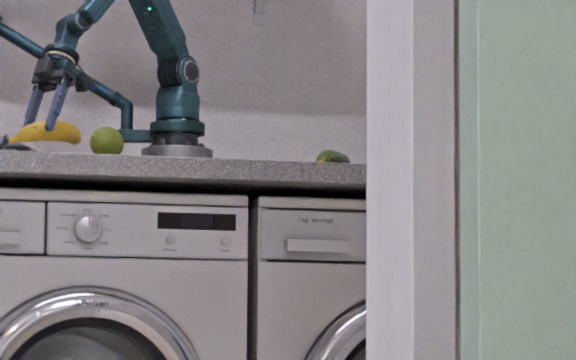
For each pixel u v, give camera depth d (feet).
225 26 12.376
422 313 5.258
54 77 10.418
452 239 5.308
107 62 12.146
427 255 5.284
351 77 12.551
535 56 4.161
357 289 10.492
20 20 12.038
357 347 10.330
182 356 10.030
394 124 5.513
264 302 10.349
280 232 10.409
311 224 10.460
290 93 12.429
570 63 4.183
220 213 10.327
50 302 9.903
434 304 5.270
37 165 9.908
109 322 9.998
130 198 10.219
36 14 12.070
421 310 5.258
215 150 12.251
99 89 11.329
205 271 10.278
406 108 5.383
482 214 4.076
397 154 5.467
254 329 10.409
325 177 10.298
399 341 5.372
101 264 10.139
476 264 4.073
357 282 10.497
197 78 11.270
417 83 5.342
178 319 10.206
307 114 12.440
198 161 10.130
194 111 11.194
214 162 10.151
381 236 5.620
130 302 10.014
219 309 10.270
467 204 4.148
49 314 9.880
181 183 10.367
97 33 12.154
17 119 11.952
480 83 4.114
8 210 10.038
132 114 11.357
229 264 10.317
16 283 10.011
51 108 10.315
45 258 10.067
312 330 10.397
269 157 12.337
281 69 12.435
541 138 4.140
